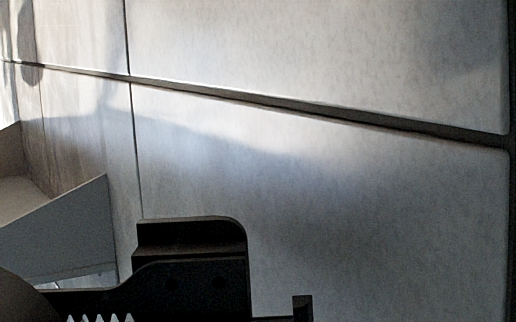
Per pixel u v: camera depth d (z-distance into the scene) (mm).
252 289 270
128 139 382
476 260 160
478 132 157
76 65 462
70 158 517
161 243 196
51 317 171
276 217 244
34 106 621
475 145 157
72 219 426
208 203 296
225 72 264
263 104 245
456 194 163
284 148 232
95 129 441
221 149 276
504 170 150
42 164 624
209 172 290
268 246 253
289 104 229
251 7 238
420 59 168
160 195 348
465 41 153
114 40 380
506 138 149
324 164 212
